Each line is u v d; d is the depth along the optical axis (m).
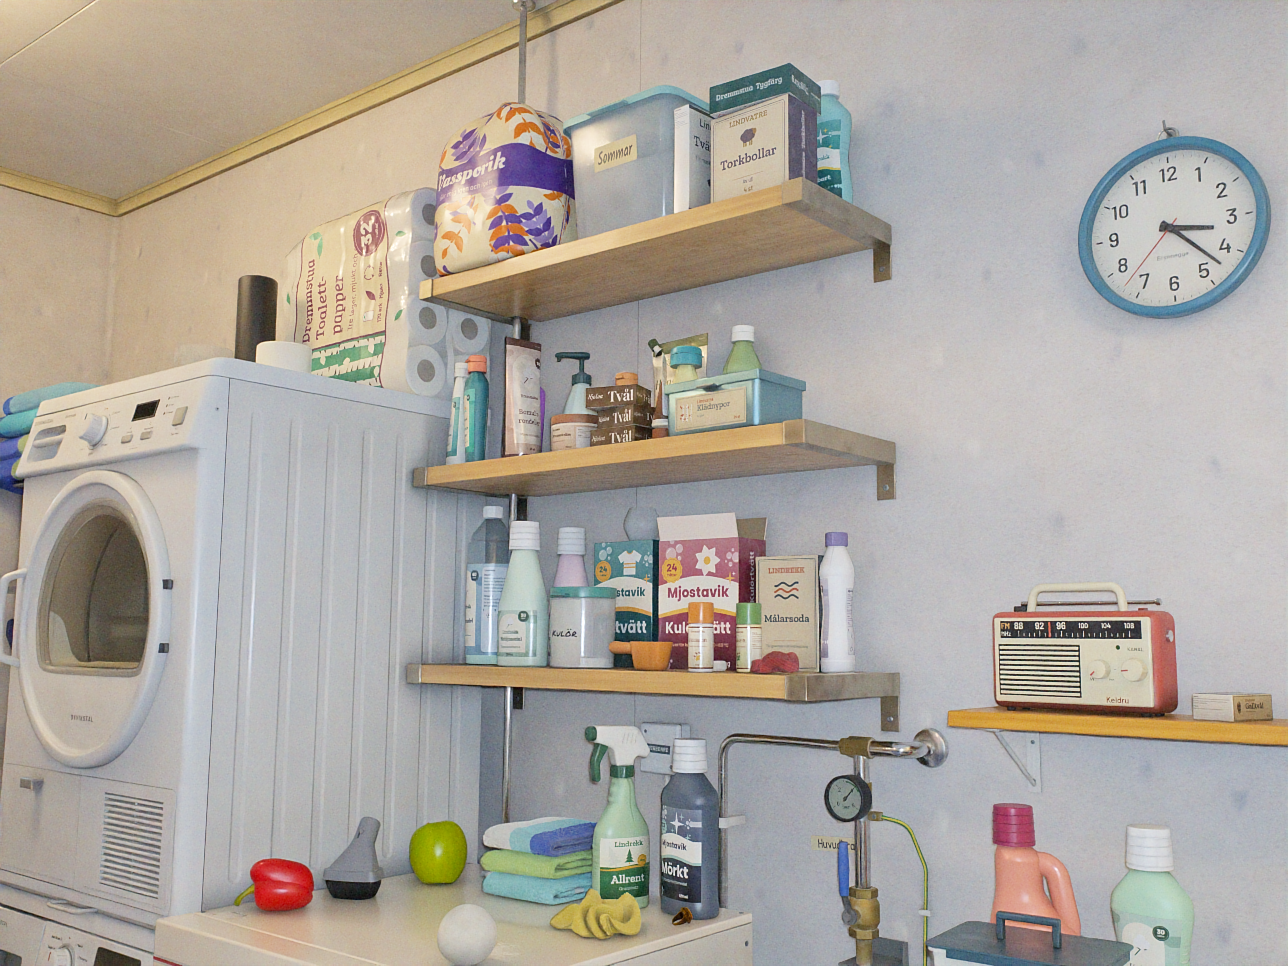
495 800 2.254
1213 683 1.488
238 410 1.867
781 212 1.703
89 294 3.373
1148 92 1.614
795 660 1.654
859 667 1.800
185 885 1.745
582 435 1.920
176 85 2.721
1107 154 1.641
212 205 3.127
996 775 1.650
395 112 2.669
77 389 2.901
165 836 1.764
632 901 1.654
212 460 1.827
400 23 2.437
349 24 2.443
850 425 1.852
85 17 2.425
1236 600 1.481
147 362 3.259
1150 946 1.379
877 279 1.844
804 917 1.816
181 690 1.780
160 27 2.462
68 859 1.938
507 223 2.008
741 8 2.073
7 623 3.136
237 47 2.543
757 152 1.738
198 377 1.863
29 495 2.167
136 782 1.834
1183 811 1.495
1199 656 1.501
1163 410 1.559
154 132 2.976
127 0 2.359
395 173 2.646
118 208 3.429
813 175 1.747
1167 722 1.375
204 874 1.768
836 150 1.831
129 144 3.050
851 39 1.923
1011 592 1.663
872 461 1.769
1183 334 1.553
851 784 1.671
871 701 1.781
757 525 1.921
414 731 2.080
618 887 1.760
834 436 1.665
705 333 1.965
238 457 1.861
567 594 1.874
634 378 2.052
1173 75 1.595
